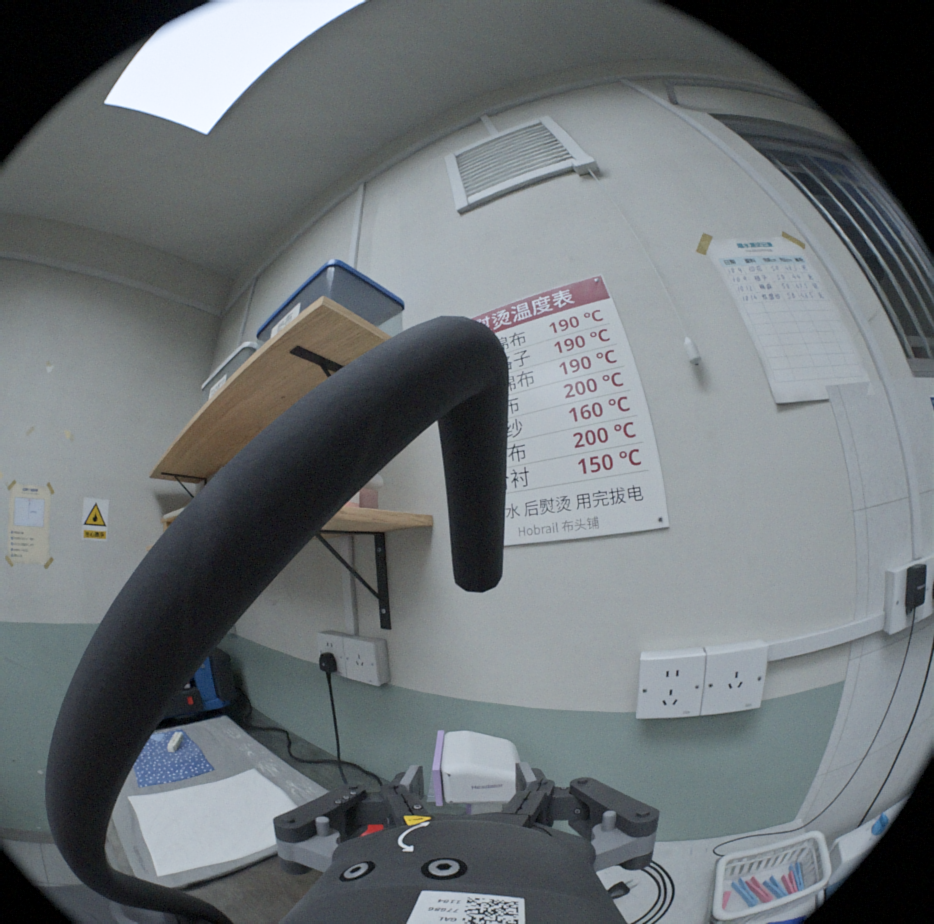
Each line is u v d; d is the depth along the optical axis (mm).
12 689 388
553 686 429
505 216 527
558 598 441
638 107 314
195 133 500
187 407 1291
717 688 277
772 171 175
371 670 574
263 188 945
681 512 359
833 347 209
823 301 204
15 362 512
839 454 221
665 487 373
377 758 599
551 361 466
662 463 377
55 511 740
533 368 481
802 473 260
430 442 582
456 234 592
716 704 273
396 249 692
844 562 210
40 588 638
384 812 114
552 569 450
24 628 532
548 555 455
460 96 613
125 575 980
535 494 469
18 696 402
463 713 502
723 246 298
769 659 255
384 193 769
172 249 1091
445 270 599
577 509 434
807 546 251
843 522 216
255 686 898
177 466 1008
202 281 1309
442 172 642
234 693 873
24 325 506
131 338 1017
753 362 298
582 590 424
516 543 479
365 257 758
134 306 1001
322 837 80
